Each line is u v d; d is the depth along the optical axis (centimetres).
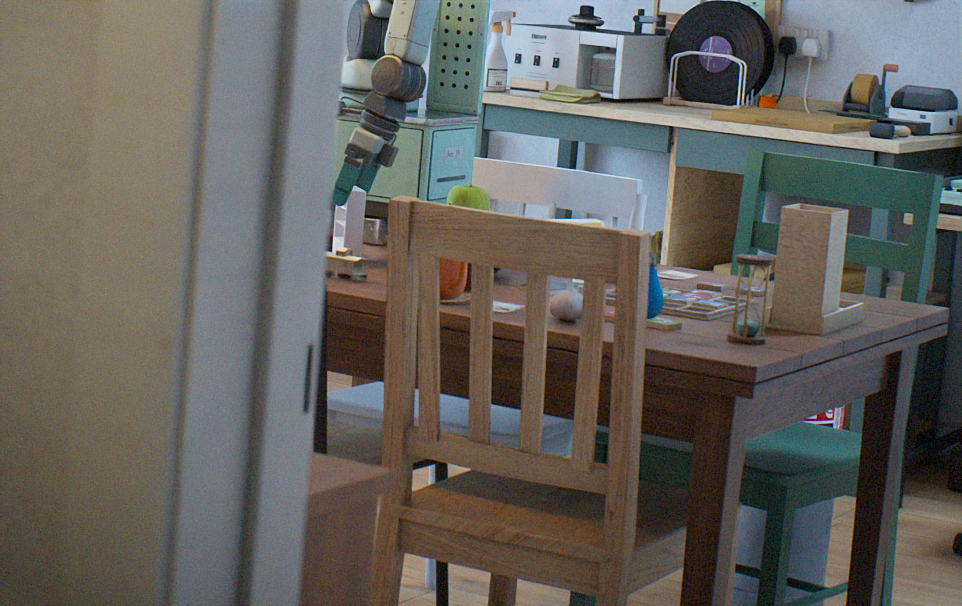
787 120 575.7
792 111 607.4
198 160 150.9
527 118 617.1
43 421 157.9
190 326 151.0
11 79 160.0
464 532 334.5
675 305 366.6
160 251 150.6
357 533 210.9
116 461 152.0
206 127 150.6
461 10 429.6
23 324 159.0
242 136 153.8
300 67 156.8
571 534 330.1
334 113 162.9
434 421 336.0
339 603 209.3
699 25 637.0
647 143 597.8
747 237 436.8
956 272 613.9
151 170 150.9
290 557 162.9
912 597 472.6
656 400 334.2
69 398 156.6
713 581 326.8
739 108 622.1
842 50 633.4
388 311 338.0
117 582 151.8
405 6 391.2
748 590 450.9
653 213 663.5
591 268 320.2
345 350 363.5
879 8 627.8
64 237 157.1
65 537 154.3
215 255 152.3
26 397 158.7
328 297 358.4
